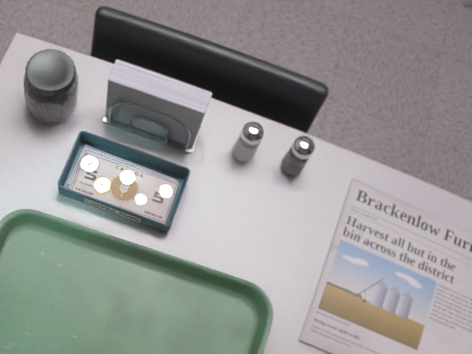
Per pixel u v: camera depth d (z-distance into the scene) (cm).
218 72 119.7
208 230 114.2
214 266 112.6
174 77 125.1
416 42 206.8
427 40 207.0
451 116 200.1
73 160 117.1
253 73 116.6
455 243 112.6
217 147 117.8
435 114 200.2
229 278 109.9
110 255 112.9
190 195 115.7
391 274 111.4
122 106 113.2
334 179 116.2
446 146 197.5
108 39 122.9
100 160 116.8
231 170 116.8
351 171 116.6
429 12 209.8
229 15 209.0
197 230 114.2
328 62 204.7
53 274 112.2
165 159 113.7
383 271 111.5
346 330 109.1
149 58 123.2
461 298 110.1
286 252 113.1
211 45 116.8
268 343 109.3
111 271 112.3
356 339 108.7
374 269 111.6
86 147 117.6
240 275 112.2
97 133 118.7
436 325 109.0
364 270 111.6
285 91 117.2
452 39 207.2
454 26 208.5
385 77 203.4
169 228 112.3
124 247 111.9
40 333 109.9
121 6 210.0
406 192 115.5
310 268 112.3
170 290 111.4
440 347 108.1
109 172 116.2
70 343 109.4
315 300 110.5
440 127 199.1
